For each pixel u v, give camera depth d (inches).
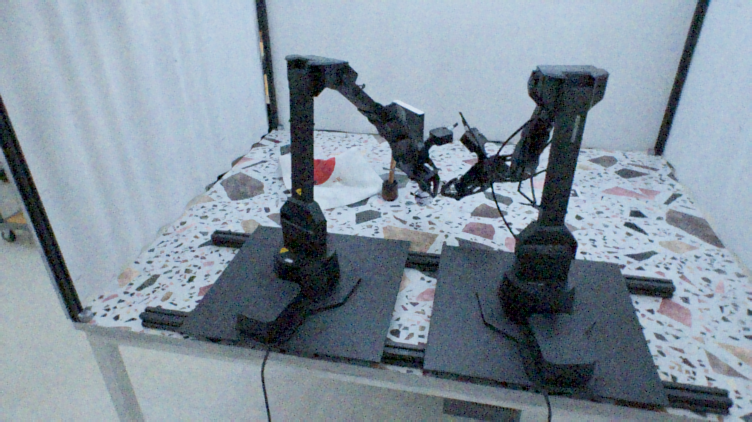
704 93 55.41
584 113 29.83
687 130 59.64
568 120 30.08
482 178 44.91
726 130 49.94
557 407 33.68
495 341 34.99
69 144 37.77
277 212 53.80
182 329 36.36
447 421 60.97
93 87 40.07
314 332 35.95
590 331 35.74
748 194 44.65
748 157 45.20
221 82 60.50
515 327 35.67
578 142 30.75
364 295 39.45
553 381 31.16
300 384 66.10
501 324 35.95
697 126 56.03
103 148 41.28
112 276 43.74
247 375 67.51
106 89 41.22
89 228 40.62
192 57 53.14
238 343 37.07
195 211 54.18
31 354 83.48
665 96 63.08
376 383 36.20
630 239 48.54
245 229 50.88
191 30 53.03
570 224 51.05
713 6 55.48
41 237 35.51
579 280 40.81
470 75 66.54
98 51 39.90
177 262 46.03
